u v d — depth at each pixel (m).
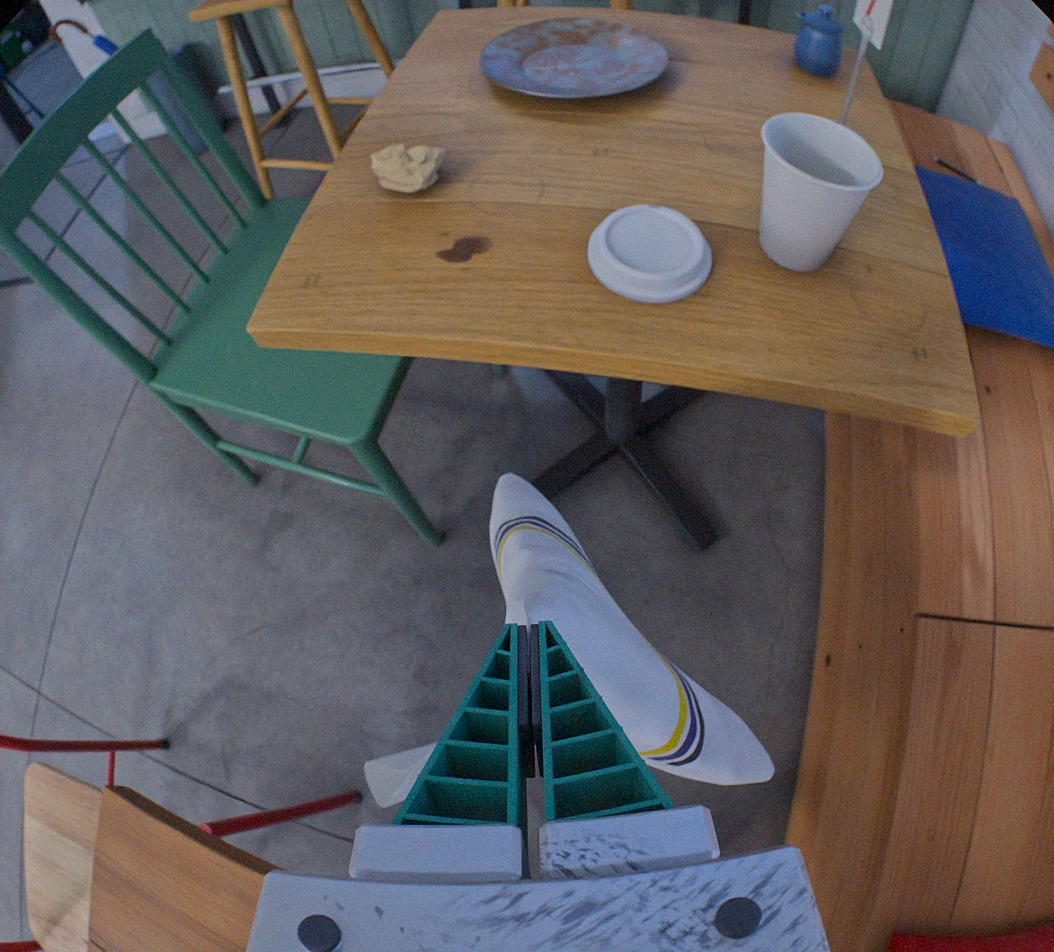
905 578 0.717
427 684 1.082
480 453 1.238
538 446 1.232
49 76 2.868
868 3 0.357
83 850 0.572
